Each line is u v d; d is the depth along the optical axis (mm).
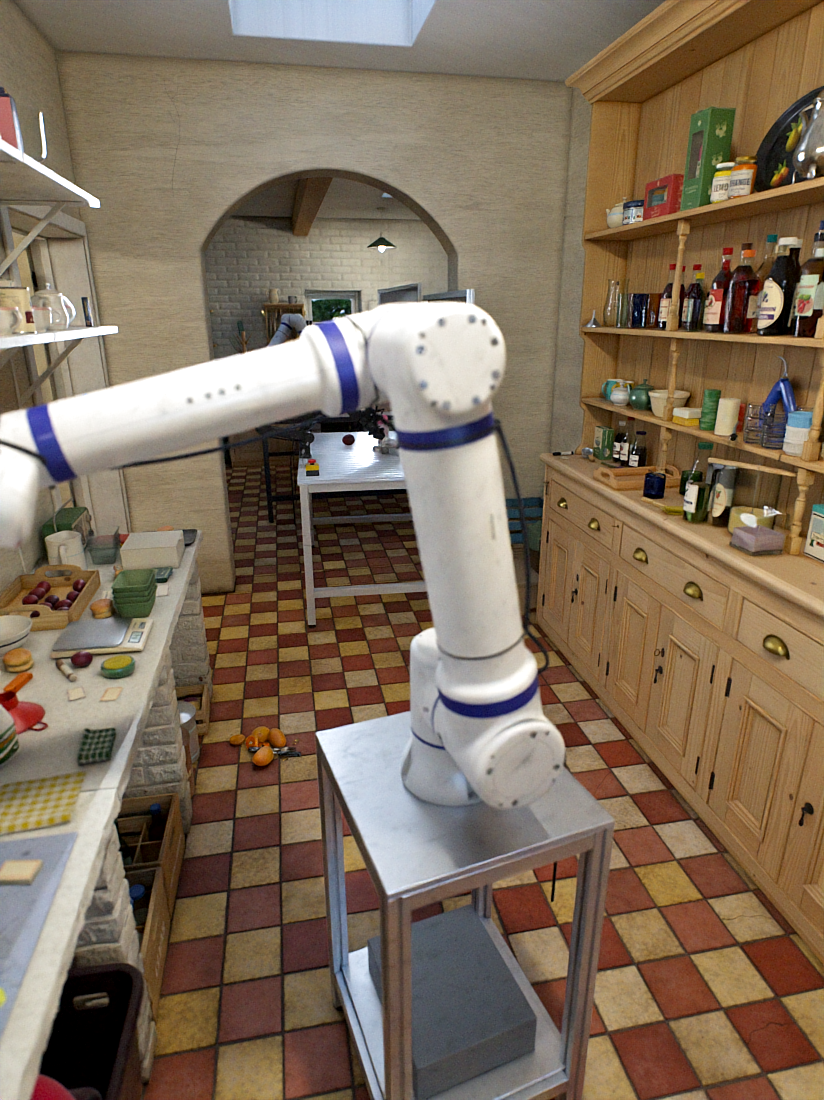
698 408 2606
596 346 3264
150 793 2171
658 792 2446
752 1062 1570
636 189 3028
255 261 7342
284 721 2876
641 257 3026
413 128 3541
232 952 1842
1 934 1005
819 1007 1693
